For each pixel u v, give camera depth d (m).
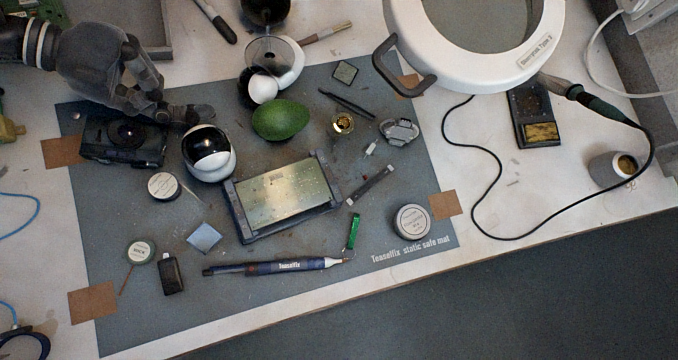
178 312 0.658
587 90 0.877
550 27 0.443
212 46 0.766
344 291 0.708
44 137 0.686
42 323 0.631
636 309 1.665
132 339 0.641
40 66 0.562
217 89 0.748
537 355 1.564
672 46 0.798
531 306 1.601
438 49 0.417
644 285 1.693
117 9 0.747
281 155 0.740
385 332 1.490
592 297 1.648
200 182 0.707
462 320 1.546
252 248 0.697
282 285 0.692
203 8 0.764
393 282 0.726
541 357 1.564
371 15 0.835
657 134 0.852
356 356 1.456
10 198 0.660
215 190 0.708
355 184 0.751
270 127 0.687
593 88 0.880
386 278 0.725
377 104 0.794
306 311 0.691
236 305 0.674
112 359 0.634
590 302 1.642
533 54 0.431
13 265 0.641
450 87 0.429
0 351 0.617
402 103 0.803
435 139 0.800
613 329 1.633
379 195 0.754
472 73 0.419
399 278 0.729
